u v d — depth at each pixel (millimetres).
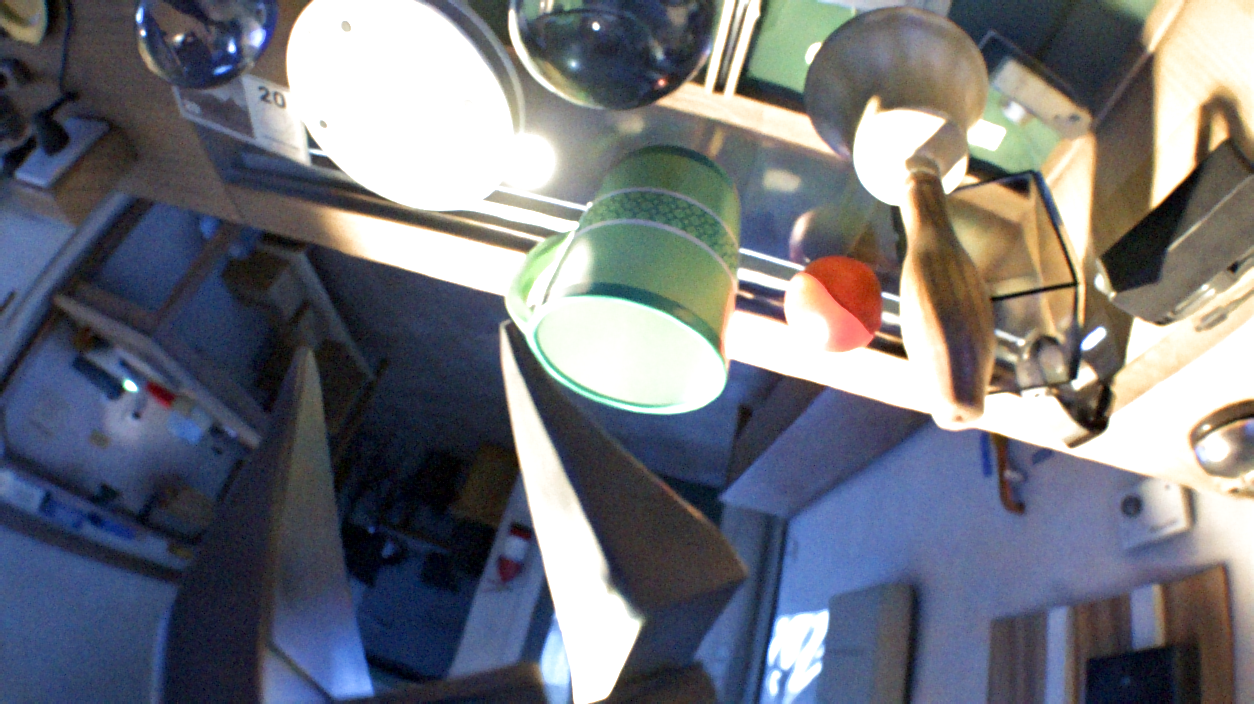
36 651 1114
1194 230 161
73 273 1284
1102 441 357
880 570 1271
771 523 3052
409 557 5491
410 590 5292
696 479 3241
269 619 61
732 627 2765
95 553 1487
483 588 2734
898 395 382
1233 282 185
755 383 2147
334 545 104
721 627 2761
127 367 1342
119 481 1643
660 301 192
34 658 1096
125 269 1529
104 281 1437
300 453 90
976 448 1029
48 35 243
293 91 241
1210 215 151
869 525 1422
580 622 105
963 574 929
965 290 118
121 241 1438
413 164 270
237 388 1701
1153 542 498
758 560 2859
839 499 1692
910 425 1284
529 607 2698
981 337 112
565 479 93
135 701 1663
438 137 250
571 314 261
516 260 364
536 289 387
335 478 5945
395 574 5360
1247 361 229
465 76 216
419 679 4711
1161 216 181
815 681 1374
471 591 5394
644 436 2871
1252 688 263
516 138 254
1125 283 201
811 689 1376
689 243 213
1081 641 554
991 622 789
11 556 1060
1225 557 376
